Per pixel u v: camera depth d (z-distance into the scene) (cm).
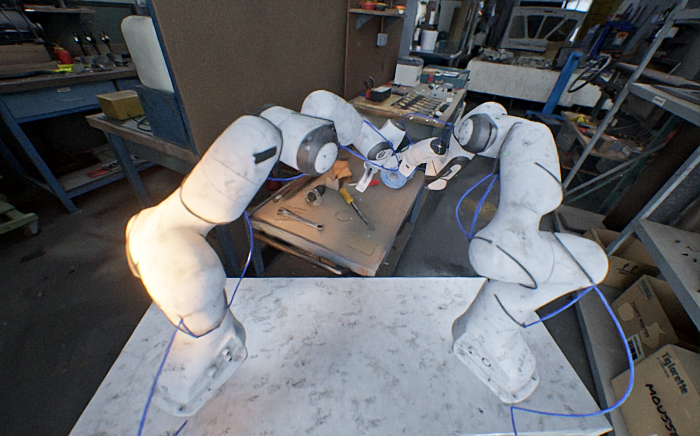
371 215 116.0
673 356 91.5
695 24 438.6
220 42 81.4
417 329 74.4
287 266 139.3
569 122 272.0
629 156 200.4
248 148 45.0
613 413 103.7
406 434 55.4
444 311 79.6
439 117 147.9
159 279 39.6
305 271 137.4
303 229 105.6
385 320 76.0
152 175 240.1
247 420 55.5
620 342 128.0
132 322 130.1
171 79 74.4
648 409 94.7
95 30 220.0
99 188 218.6
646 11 638.9
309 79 128.0
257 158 46.0
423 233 199.3
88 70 179.4
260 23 92.5
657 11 591.2
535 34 602.9
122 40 237.7
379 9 147.3
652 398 94.0
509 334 61.7
